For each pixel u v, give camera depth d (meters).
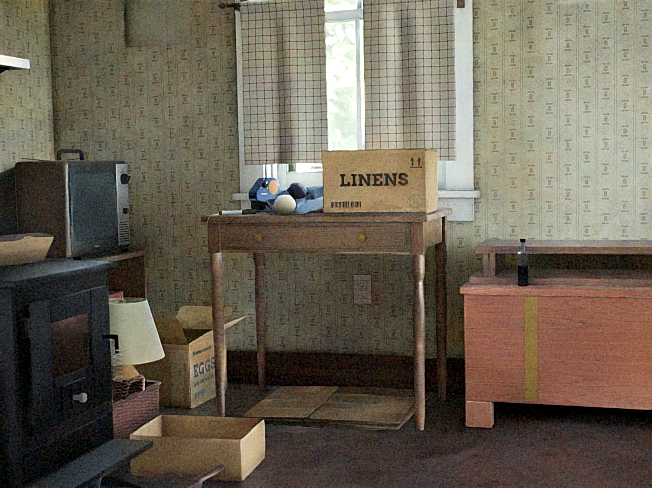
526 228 3.624
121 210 3.850
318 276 3.879
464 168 3.653
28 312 2.057
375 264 3.806
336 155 3.326
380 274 3.803
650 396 3.097
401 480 2.736
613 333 3.115
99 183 3.667
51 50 4.148
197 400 3.643
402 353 3.803
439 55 3.579
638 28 3.453
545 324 3.176
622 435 3.140
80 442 2.285
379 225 3.222
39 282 2.086
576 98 3.534
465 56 3.619
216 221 3.371
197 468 2.781
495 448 3.025
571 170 3.559
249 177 3.909
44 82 4.111
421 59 3.582
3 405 2.052
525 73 3.580
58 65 4.144
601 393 3.141
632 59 3.467
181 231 4.038
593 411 3.449
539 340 3.186
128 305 3.314
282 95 3.764
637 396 3.109
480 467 2.839
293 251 3.329
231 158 3.947
